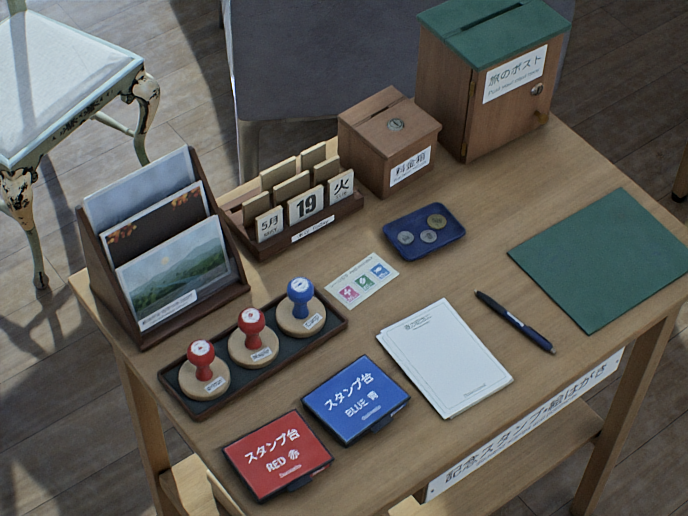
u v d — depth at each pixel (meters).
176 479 1.930
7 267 2.575
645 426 2.365
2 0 3.168
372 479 1.387
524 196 1.676
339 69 2.375
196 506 1.900
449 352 1.496
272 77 2.366
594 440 2.044
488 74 1.577
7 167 2.237
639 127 2.912
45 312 2.501
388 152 1.590
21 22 2.450
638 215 1.655
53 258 2.595
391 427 1.433
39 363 2.418
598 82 3.011
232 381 1.462
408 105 1.649
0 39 2.413
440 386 1.464
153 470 1.923
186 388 1.436
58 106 2.318
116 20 3.114
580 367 1.495
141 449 1.898
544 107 1.726
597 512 2.239
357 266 1.587
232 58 2.333
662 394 2.415
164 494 2.004
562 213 1.658
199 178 1.486
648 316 1.549
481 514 1.906
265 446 1.392
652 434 2.353
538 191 1.683
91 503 2.219
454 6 1.622
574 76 3.022
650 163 2.834
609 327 1.536
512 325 1.534
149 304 1.494
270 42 2.291
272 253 1.591
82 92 2.349
